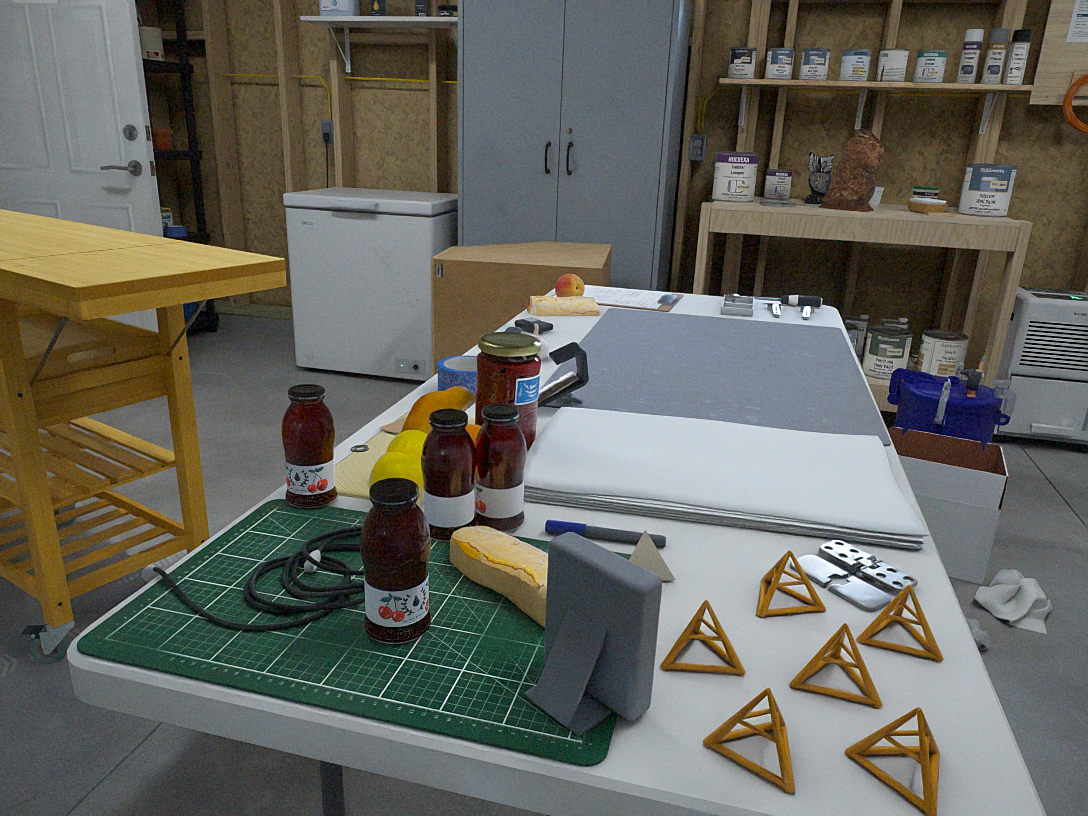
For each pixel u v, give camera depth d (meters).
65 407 1.685
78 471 1.847
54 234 1.794
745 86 3.440
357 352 3.744
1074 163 3.386
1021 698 1.777
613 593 0.576
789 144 3.642
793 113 3.598
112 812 1.401
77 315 1.290
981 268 3.385
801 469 1.021
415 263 3.530
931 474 2.209
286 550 0.819
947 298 3.546
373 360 3.735
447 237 3.650
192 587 0.748
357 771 1.509
